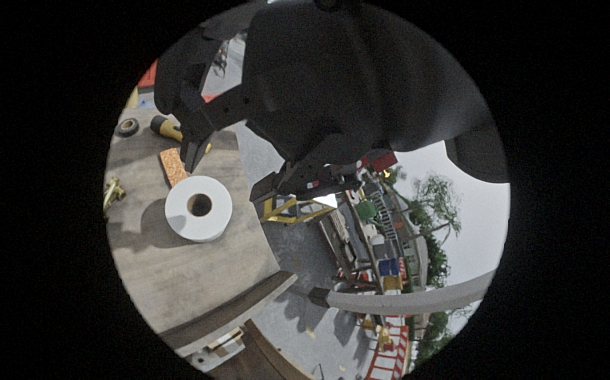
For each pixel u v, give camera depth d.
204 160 0.226
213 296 0.133
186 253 0.135
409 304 0.100
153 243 0.090
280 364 0.097
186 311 0.081
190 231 0.106
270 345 0.157
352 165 0.073
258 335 0.195
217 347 0.220
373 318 1.126
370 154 0.539
